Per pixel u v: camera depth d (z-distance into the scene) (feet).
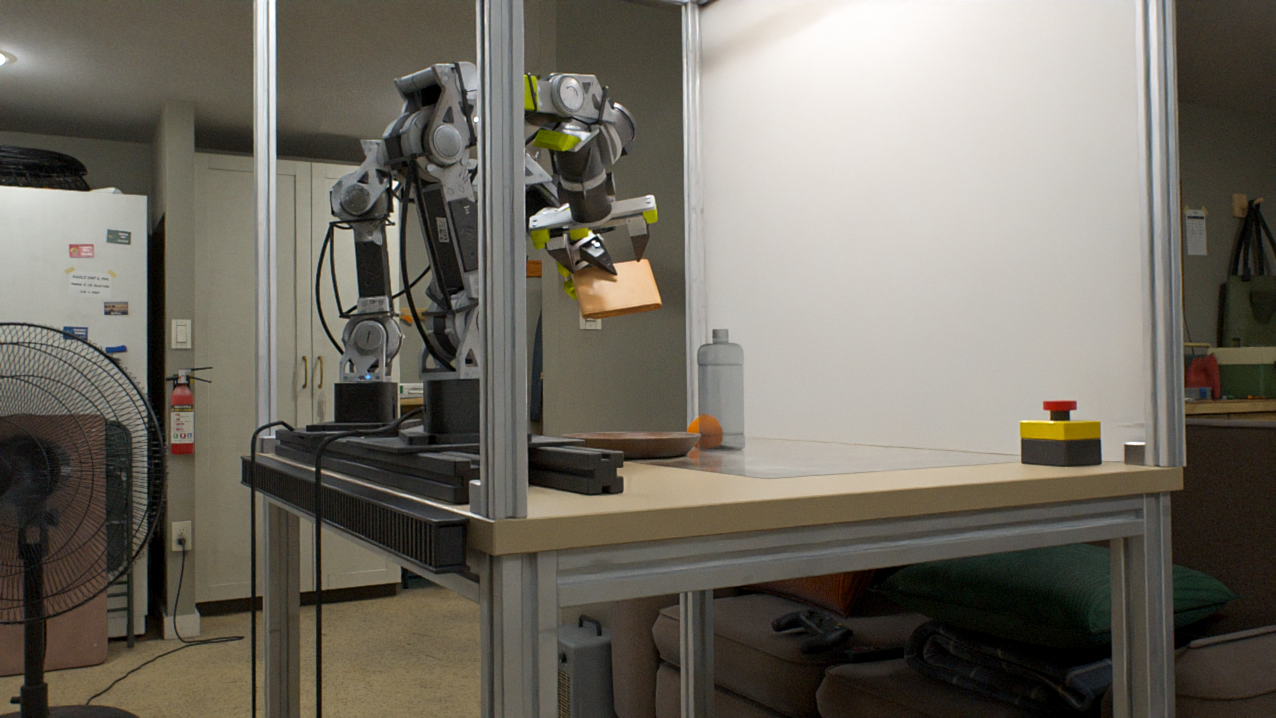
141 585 13.736
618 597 2.963
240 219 15.306
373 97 13.907
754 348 6.667
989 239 5.017
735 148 6.852
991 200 5.007
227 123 15.183
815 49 6.146
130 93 13.584
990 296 5.012
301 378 15.627
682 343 10.749
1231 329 14.552
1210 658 4.718
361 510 3.511
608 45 10.437
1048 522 3.880
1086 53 4.553
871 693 6.299
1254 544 6.012
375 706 10.735
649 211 4.506
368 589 16.239
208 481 14.987
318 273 4.944
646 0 10.498
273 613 5.650
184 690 11.384
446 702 10.842
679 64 10.818
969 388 5.124
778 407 6.450
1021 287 4.853
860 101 5.808
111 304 13.649
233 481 15.169
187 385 13.899
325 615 15.037
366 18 10.918
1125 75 4.389
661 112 10.703
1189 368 13.024
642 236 4.582
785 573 3.247
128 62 12.294
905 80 5.506
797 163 6.291
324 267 15.826
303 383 15.639
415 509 3.106
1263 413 12.101
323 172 15.855
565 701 9.290
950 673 6.068
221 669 12.216
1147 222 4.195
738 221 6.822
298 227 15.662
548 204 5.070
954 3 5.211
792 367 6.330
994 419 4.990
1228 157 15.109
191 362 13.938
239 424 15.227
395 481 3.650
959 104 5.182
